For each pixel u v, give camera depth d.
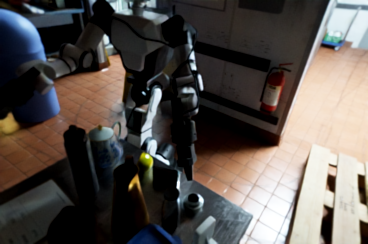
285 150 2.614
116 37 1.201
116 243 0.756
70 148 0.747
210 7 2.423
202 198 0.913
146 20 1.125
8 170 2.146
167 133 2.719
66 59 1.127
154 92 1.389
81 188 0.847
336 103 3.582
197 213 0.859
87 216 0.652
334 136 2.894
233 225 0.832
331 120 3.182
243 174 2.277
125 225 0.721
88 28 1.223
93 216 0.631
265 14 2.173
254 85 2.519
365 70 4.773
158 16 1.180
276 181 2.239
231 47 2.485
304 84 4.073
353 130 3.023
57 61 1.093
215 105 2.921
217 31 2.500
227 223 0.836
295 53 2.168
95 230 0.611
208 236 0.757
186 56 1.096
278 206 2.012
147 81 1.325
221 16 2.409
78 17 3.695
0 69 2.365
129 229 0.730
